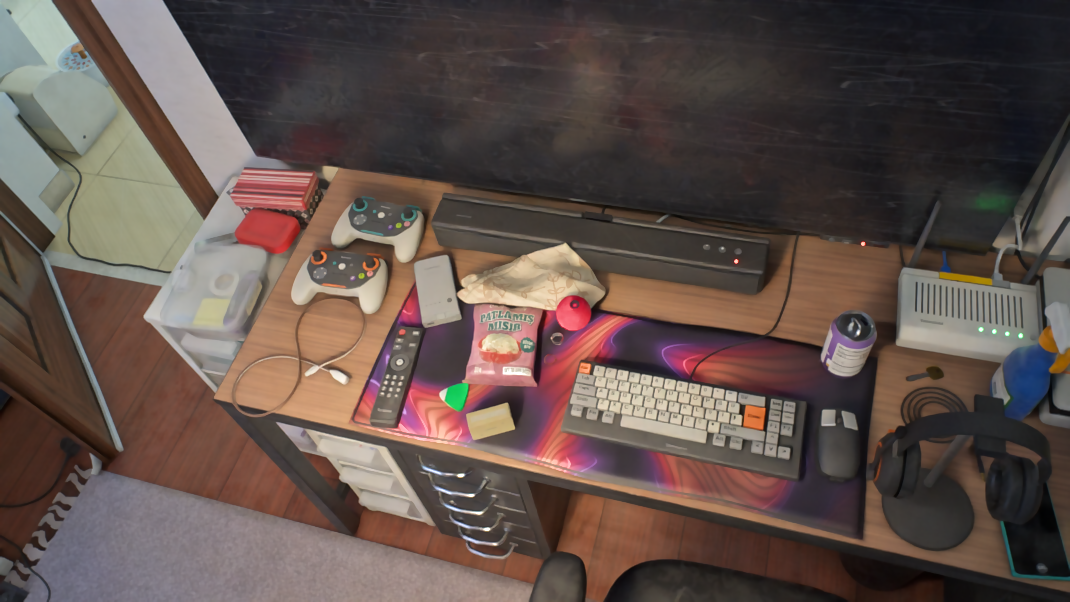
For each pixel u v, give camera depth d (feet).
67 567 6.510
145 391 7.430
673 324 4.454
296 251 5.097
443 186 5.272
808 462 3.918
